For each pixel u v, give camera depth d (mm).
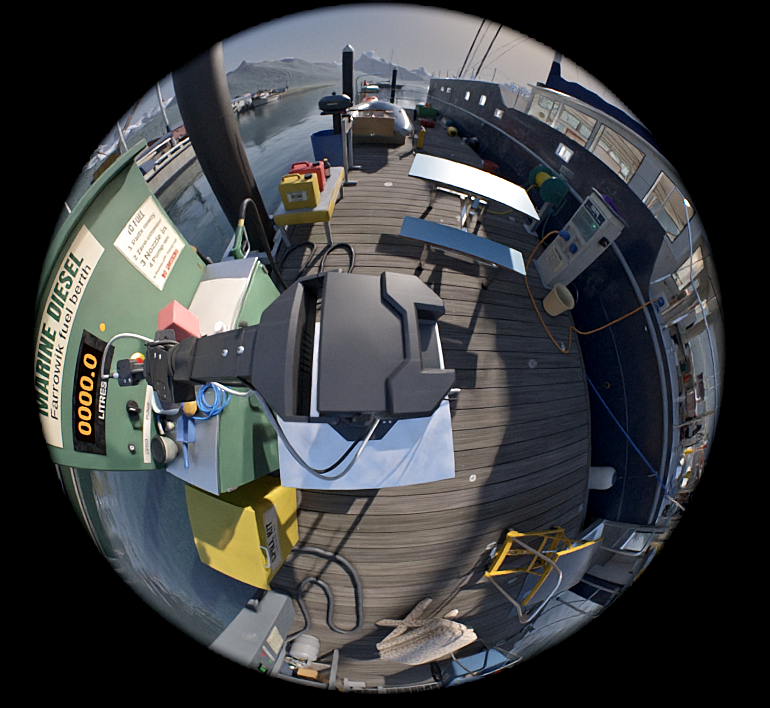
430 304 139
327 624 651
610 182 817
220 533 521
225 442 484
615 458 1109
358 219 1991
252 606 469
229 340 149
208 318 569
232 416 540
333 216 2003
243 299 616
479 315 1664
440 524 1118
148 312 382
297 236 1885
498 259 1337
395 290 136
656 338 759
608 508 902
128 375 179
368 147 2849
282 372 121
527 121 1593
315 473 202
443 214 2107
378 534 1087
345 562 959
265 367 125
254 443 657
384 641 432
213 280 620
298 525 1080
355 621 701
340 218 1991
